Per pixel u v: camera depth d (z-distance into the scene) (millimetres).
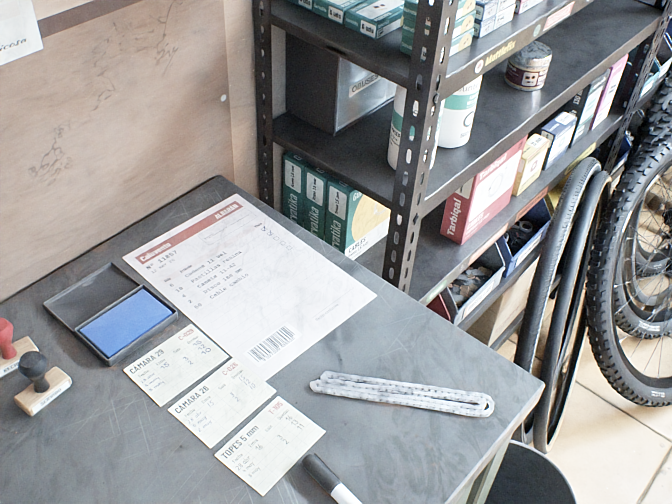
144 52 929
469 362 909
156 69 959
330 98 1119
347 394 859
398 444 820
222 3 990
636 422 1874
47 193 921
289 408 846
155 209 1094
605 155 2036
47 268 985
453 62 943
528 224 1760
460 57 954
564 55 1398
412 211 1034
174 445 805
